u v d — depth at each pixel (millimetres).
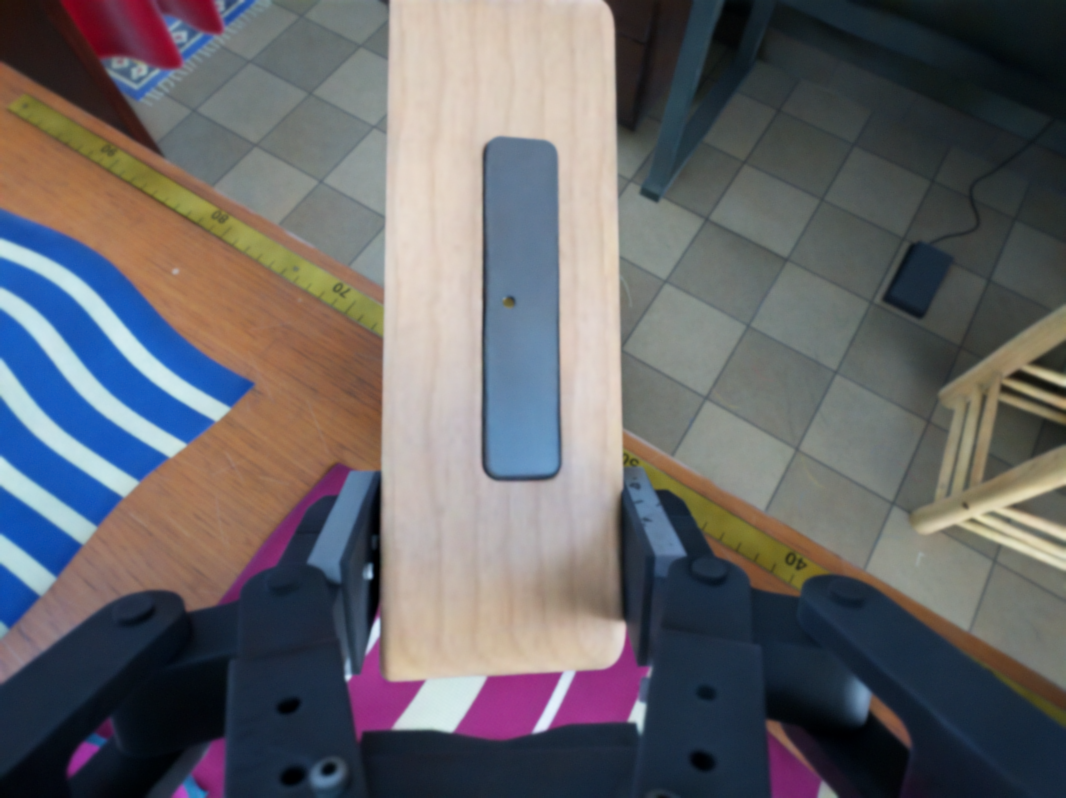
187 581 338
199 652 90
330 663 74
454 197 126
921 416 1335
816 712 95
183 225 423
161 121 1606
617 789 66
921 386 1361
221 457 364
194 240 419
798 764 309
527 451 121
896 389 1358
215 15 1359
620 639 124
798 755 312
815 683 93
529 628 121
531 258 124
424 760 69
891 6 1449
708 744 64
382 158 1571
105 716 78
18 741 70
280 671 73
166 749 91
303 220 1498
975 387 1251
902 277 1423
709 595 95
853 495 1269
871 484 1278
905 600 340
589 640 123
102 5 1256
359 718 314
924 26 1444
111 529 348
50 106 461
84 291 402
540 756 70
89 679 78
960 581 1209
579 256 129
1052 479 924
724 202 1536
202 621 96
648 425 1319
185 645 92
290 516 351
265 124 1607
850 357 1385
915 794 78
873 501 1265
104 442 365
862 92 1634
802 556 346
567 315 128
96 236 419
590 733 74
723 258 1476
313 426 372
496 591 120
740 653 76
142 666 83
